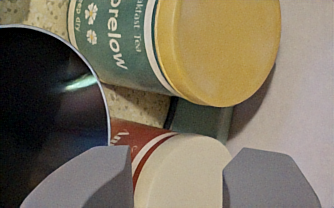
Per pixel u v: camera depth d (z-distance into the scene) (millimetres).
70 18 519
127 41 471
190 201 472
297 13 556
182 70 442
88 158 213
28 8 503
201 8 447
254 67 489
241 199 179
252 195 181
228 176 194
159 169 450
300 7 555
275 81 560
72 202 179
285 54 558
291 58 553
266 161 207
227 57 469
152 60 458
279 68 560
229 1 463
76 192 185
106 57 499
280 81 557
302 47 547
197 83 454
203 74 456
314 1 546
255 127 567
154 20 445
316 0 545
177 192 463
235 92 479
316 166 516
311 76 535
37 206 178
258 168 201
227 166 202
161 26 439
